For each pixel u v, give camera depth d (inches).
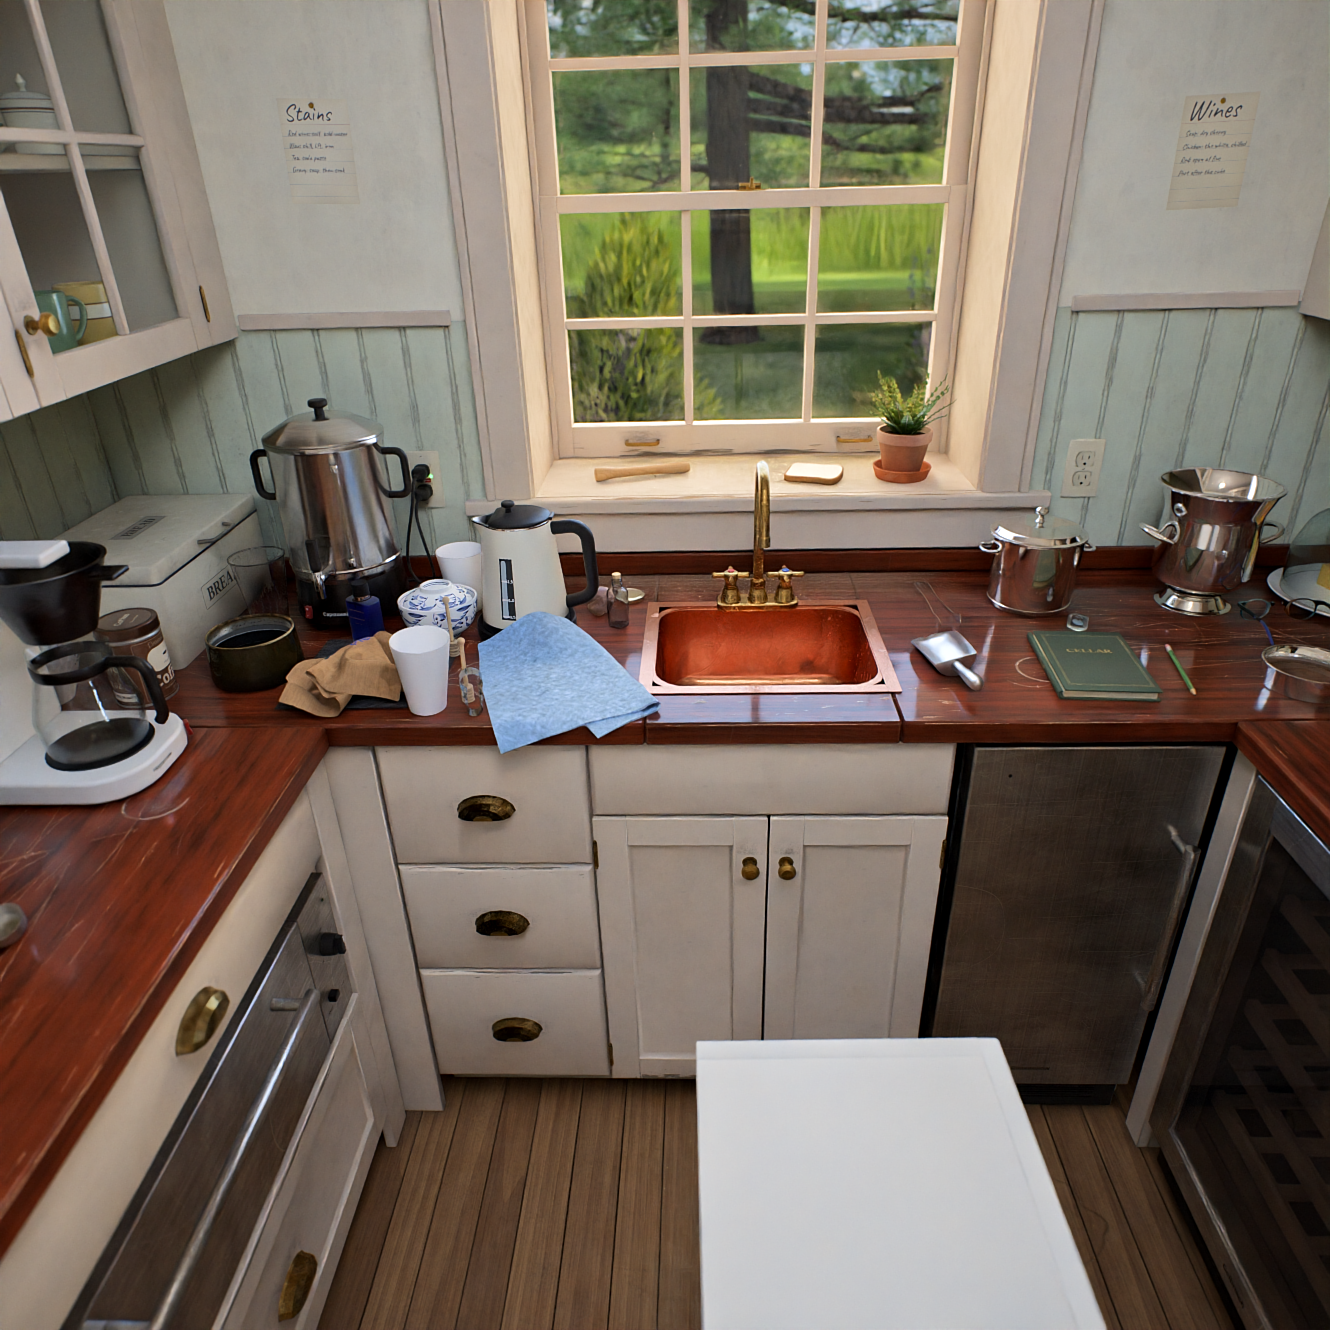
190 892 44.24
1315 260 65.27
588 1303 61.81
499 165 63.99
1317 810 48.08
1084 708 56.89
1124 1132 71.64
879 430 75.79
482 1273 63.67
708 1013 69.24
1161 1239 64.50
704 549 76.35
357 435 63.76
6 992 39.04
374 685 59.16
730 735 56.82
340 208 66.07
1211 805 87.17
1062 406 70.91
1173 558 66.75
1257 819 54.05
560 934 65.61
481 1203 68.05
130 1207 39.74
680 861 62.75
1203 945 61.12
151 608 62.37
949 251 76.43
